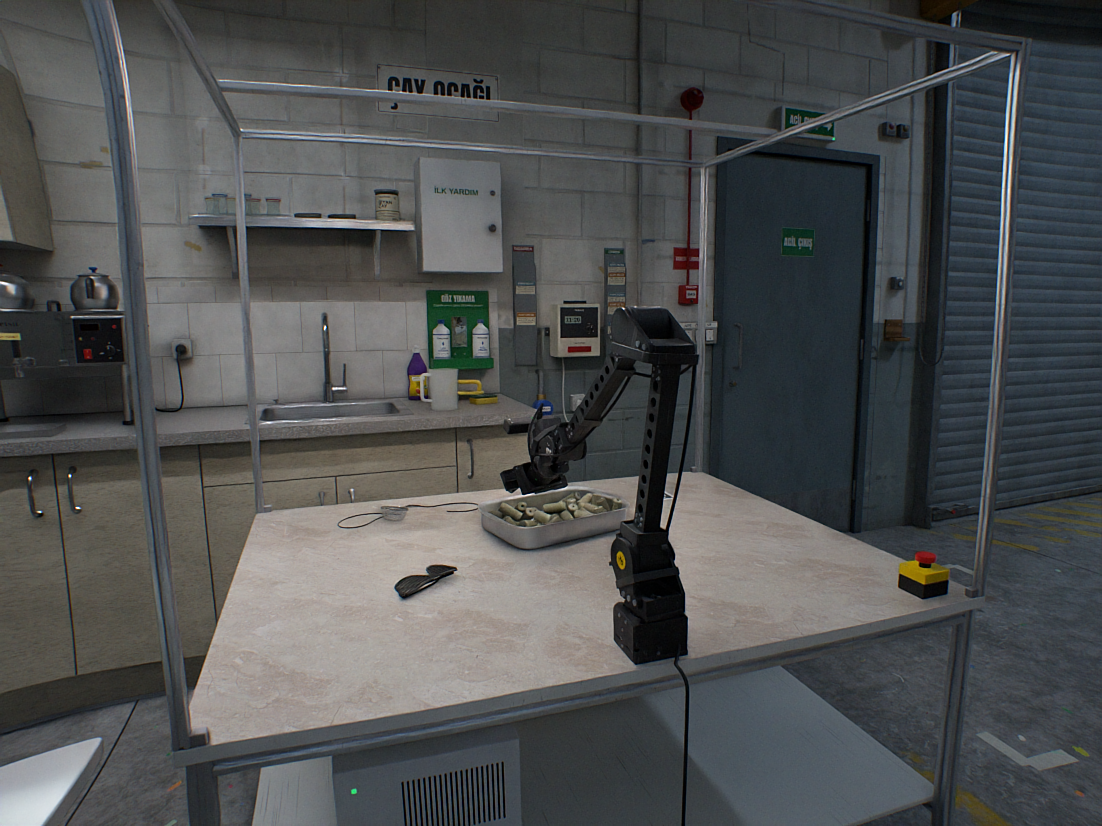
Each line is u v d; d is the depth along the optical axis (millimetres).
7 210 2071
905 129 3602
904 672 2374
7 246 2236
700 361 2341
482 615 1280
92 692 2149
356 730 946
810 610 1296
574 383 3149
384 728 959
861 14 1072
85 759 794
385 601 1343
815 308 3603
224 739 893
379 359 2810
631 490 2158
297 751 938
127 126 759
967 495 4089
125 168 768
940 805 1419
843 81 3468
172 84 2421
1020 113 1209
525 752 1614
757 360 3515
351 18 2605
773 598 1351
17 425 2068
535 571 1494
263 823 1365
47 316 2071
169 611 843
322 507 1986
